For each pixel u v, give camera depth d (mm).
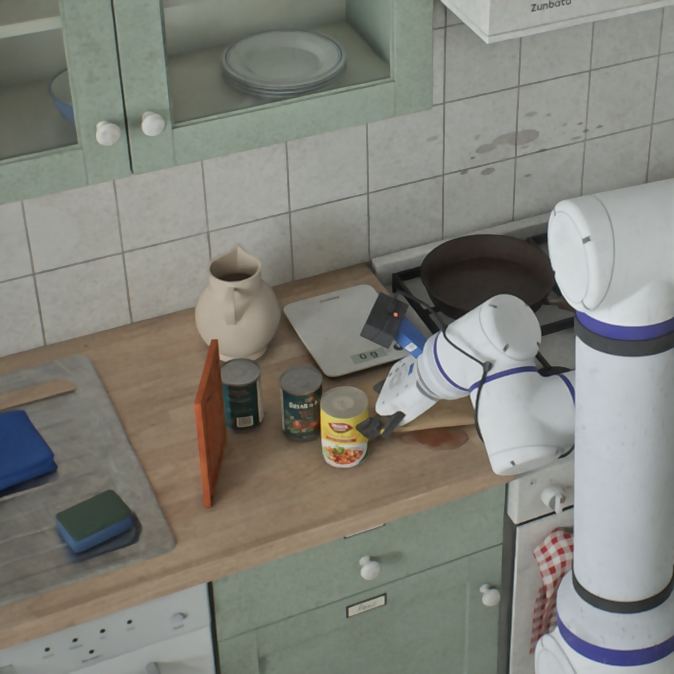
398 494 2408
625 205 1625
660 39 2962
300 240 2819
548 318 2857
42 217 2555
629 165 3094
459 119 2842
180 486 2411
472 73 2802
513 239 2912
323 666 2571
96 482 2420
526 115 2909
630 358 1669
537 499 2550
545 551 2574
